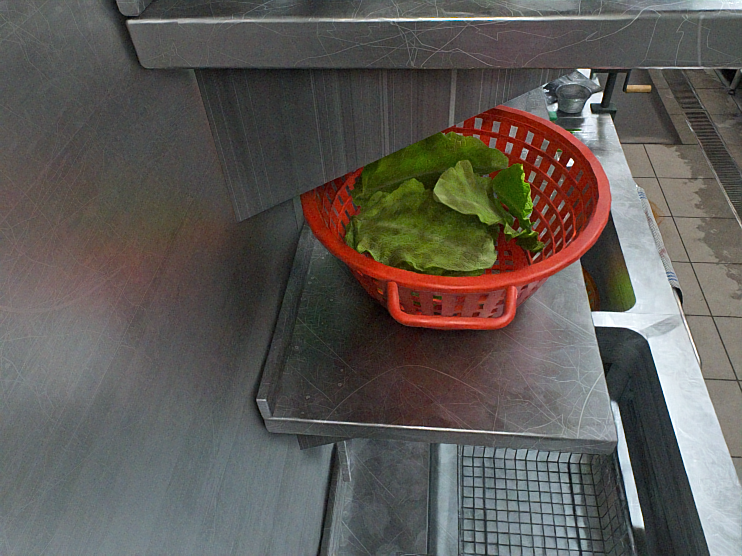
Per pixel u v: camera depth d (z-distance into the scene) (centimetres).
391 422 49.3
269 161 37.8
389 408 50.2
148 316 29.7
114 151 26.0
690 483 96.0
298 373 53.2
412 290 47.1
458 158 58.0
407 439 50.2
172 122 31.6
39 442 21.7
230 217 41.2
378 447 103.2
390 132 35.3
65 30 22.3
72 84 22.8
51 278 22.0
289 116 35.2
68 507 23.6
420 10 24.6
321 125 35.5
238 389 44.4
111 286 26.2
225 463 42.1
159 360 31.1
